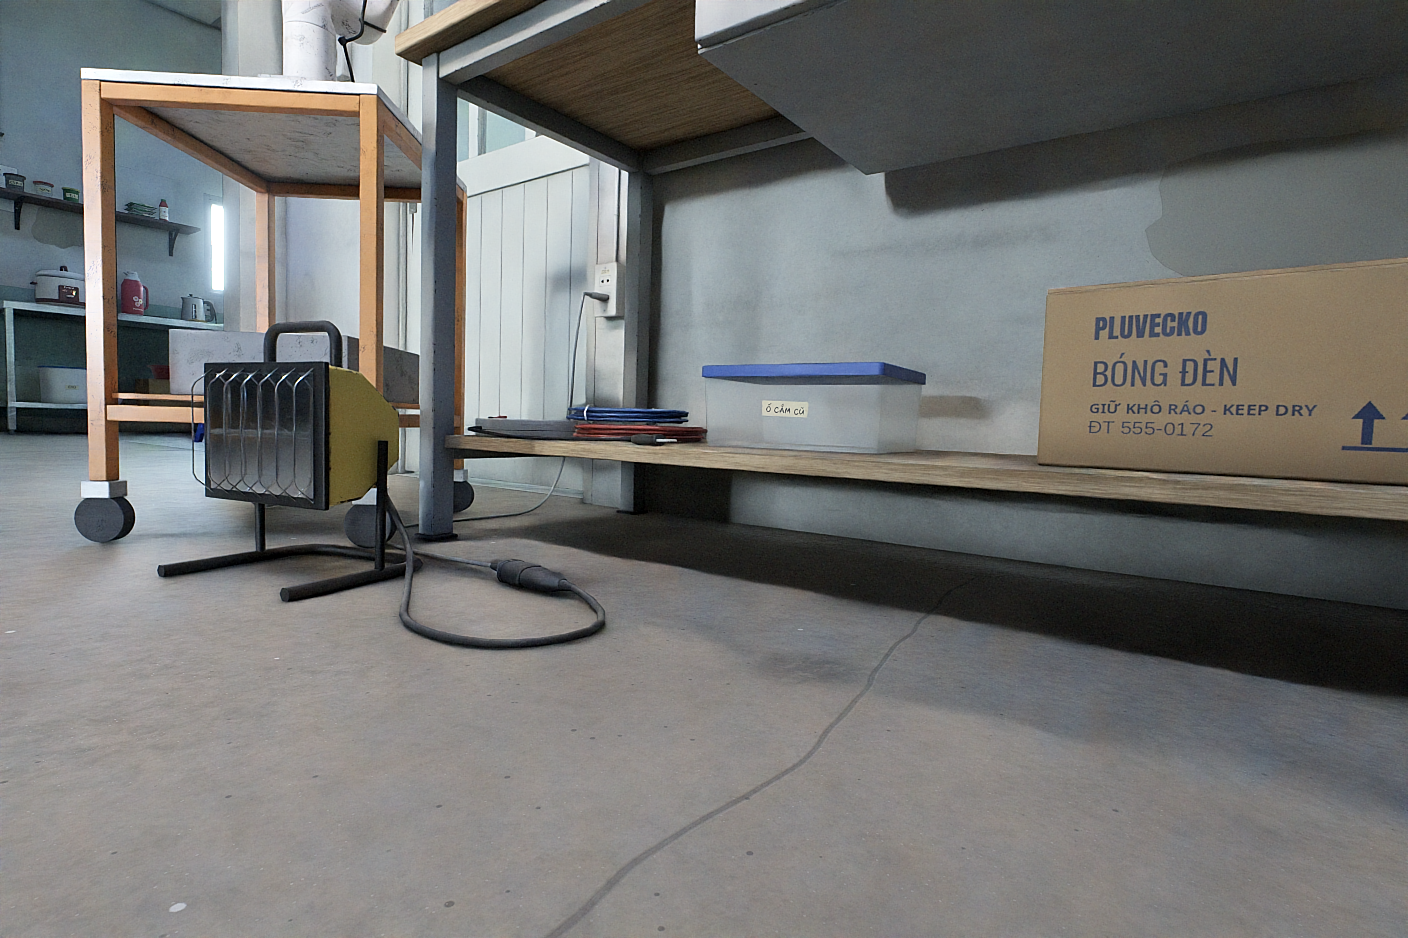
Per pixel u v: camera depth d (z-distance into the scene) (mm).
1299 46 766
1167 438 657
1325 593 921
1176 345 651
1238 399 623
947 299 1197
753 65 843
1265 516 954
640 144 1456
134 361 5325
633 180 1509
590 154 1413
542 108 1284
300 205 2553
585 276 1881
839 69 846
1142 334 667
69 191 4840
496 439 1076
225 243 2582
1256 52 781
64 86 4924
